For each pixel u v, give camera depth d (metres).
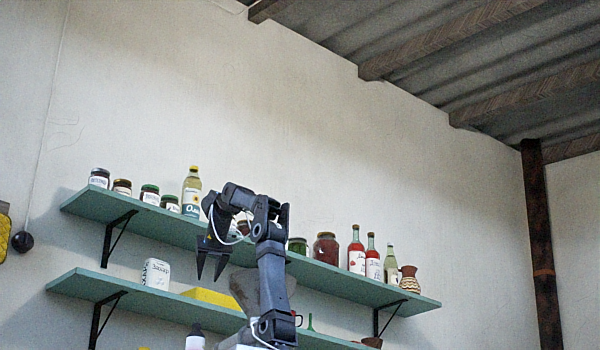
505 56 4.163
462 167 4.687
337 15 4.008
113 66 3.319
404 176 4.314
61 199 2.972
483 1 3.762
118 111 3.263
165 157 3.339
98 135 3.165
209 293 3.004
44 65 3.111
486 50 4.155
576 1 3.649
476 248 4.518
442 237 4.353
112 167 3.158
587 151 4.860
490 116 4.579
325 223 3.815
